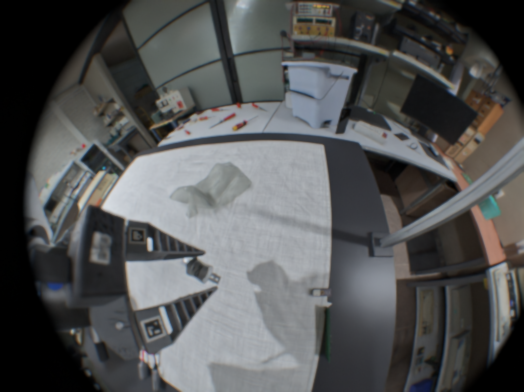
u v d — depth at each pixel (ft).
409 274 2.574
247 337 0.540
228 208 1.011
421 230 0.430
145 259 0.282
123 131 4.401
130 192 1.233
